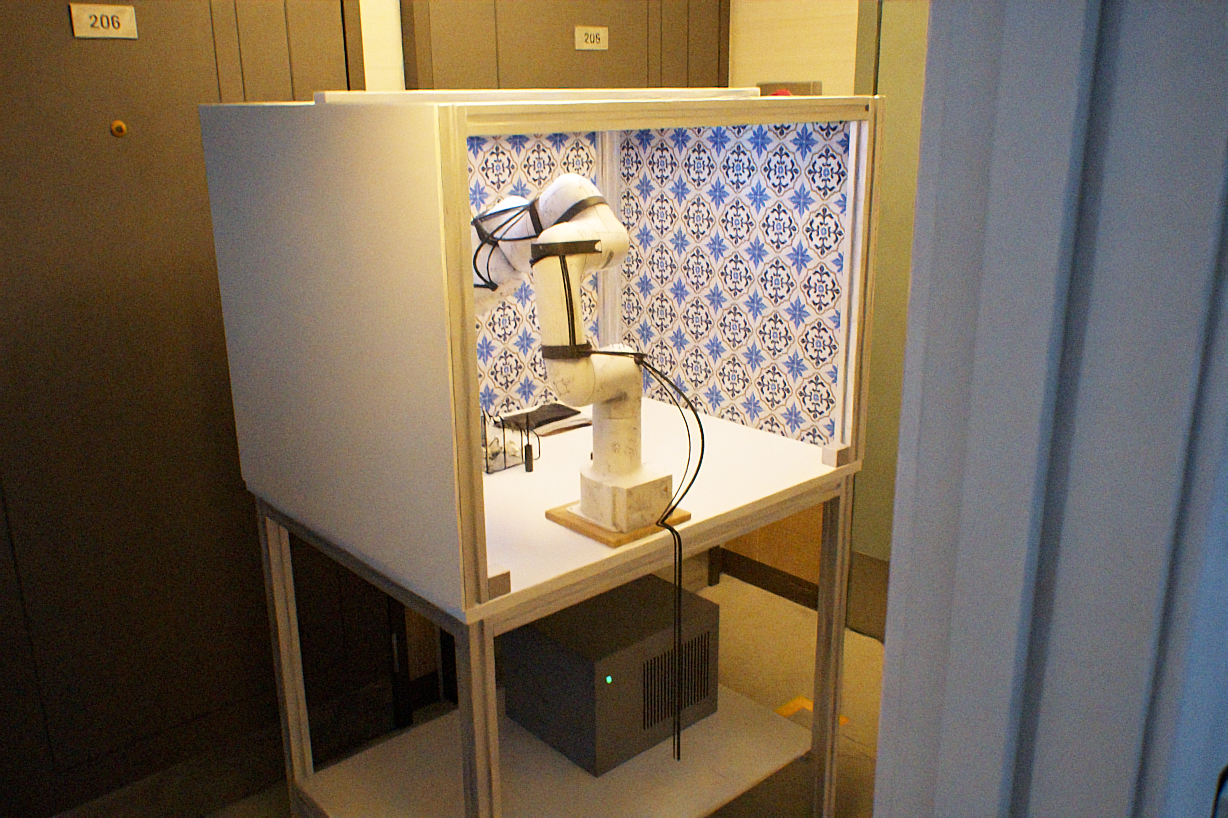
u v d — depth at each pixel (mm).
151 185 2032
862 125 1855
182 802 2340
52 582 2057
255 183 1681
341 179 1471
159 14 1980
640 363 1674
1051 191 361
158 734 2269
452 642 2772
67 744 2141
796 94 2918
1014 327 381
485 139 2184
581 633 2170
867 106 1840
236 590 2326
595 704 2087
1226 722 417
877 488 3010
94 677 2151
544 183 2308
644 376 2472
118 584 2146
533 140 2265
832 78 2881
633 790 2097
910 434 441
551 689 2194
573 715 2152
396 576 1600
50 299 1952
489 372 2314
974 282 402
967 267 403
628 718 2161
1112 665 392
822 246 2019
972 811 437
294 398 1733
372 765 2185
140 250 2043
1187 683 382
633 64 2796
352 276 1503
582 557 1628
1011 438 390
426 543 1497
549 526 1747
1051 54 352
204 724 2339
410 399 1450
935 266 412
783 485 1917
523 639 2237
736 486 1914
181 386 2151
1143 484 370
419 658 2774
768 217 2103
